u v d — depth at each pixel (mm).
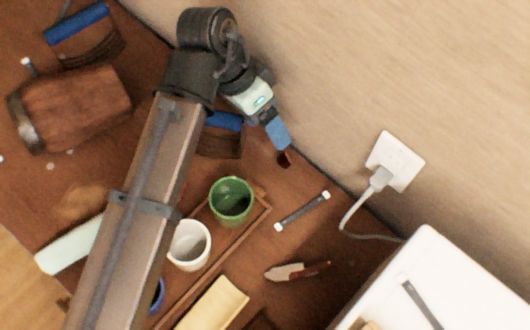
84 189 995
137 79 1079
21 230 965
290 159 1027
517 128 591
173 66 728
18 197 986
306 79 835
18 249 1799
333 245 970
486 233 786
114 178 1004
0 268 1776
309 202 993
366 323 611
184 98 717
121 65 1089
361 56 695
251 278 945
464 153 688
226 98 876
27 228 966
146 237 674
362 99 764
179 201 992
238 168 1018
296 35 767
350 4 639
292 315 925
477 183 714
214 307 916
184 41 753
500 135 618
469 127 646
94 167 1011
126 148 1026
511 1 485
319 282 946
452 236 863
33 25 1116
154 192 693
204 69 725
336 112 842
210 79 731
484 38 535
